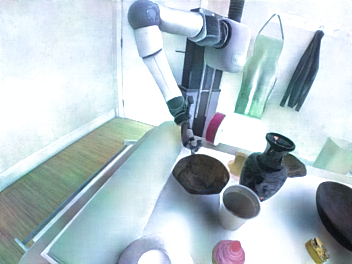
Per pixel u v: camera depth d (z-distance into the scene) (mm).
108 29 1600
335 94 1235
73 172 1217
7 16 697
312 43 1089
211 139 587
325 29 1025
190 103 474
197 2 1277
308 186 469
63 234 225
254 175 335
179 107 542
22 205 856
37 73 1026
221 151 607
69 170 1227
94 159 1400
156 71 440
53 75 1167
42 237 250
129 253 194
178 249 208
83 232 223
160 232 309
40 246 233
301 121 1472
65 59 1231
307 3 997
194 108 884
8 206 817
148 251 185
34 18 861
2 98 826
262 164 336
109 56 1769
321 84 1248
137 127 2032
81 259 188
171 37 1510
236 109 1599
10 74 837
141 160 399
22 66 900
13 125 941
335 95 1238
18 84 909
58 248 196
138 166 379
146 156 416
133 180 341
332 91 1235
